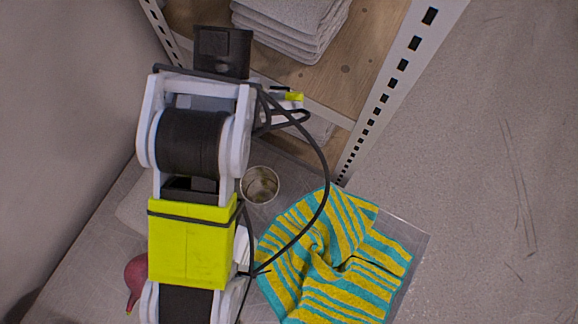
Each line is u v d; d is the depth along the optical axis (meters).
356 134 0.585
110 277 0.695
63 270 0.698
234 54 0.345
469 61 1.799
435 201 1.617
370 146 0.598
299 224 0.710
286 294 0.682
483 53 1.810
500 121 1.715
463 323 1.484
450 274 1.535
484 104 1.738
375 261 0.678
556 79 1.771
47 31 0.466
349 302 0.678
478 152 1.675
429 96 1.750
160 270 0.323
